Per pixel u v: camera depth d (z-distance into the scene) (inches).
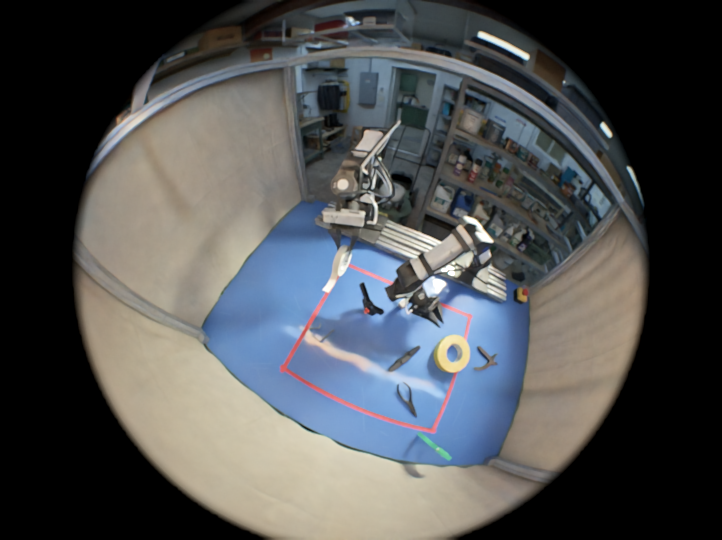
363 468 10.76
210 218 19.40
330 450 13.02
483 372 21.17
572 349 11.02
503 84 7.38
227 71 7.21
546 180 30.15
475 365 21.98
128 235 6.94
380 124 125.15
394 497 5.69
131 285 8.18
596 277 9.68
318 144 117.46
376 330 25.26
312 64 62.56
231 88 10.45
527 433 9.66
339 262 19.70
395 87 101.77
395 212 81.17
